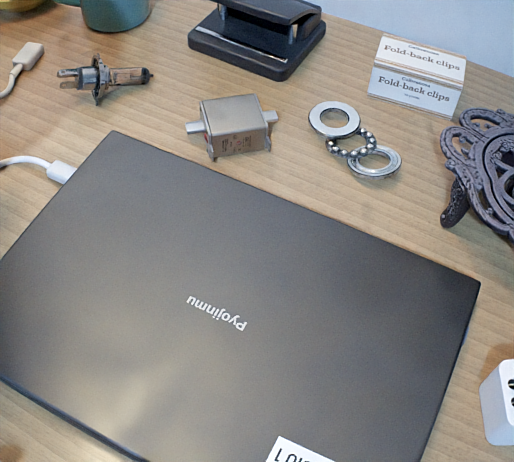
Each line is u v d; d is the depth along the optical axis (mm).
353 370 393
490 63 628
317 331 409
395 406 379
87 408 371
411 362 397
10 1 616
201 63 602
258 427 369
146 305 416
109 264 434
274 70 577
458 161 452
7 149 527
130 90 575
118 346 397
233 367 392
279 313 416
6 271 426
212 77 590
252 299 422
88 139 536
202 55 609
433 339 408
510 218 425
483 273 468
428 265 443
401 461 358
